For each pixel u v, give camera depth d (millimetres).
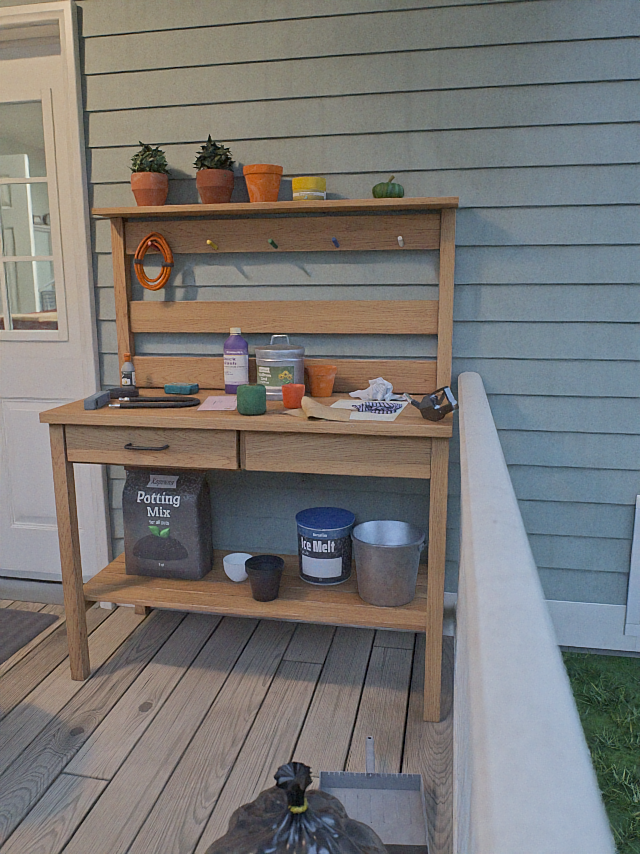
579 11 1926
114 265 2284
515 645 532
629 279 2032
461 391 1834
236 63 2141
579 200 2017
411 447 1764
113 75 2223
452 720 1902
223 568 2282
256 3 2089
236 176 2201
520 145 2024
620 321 2059
